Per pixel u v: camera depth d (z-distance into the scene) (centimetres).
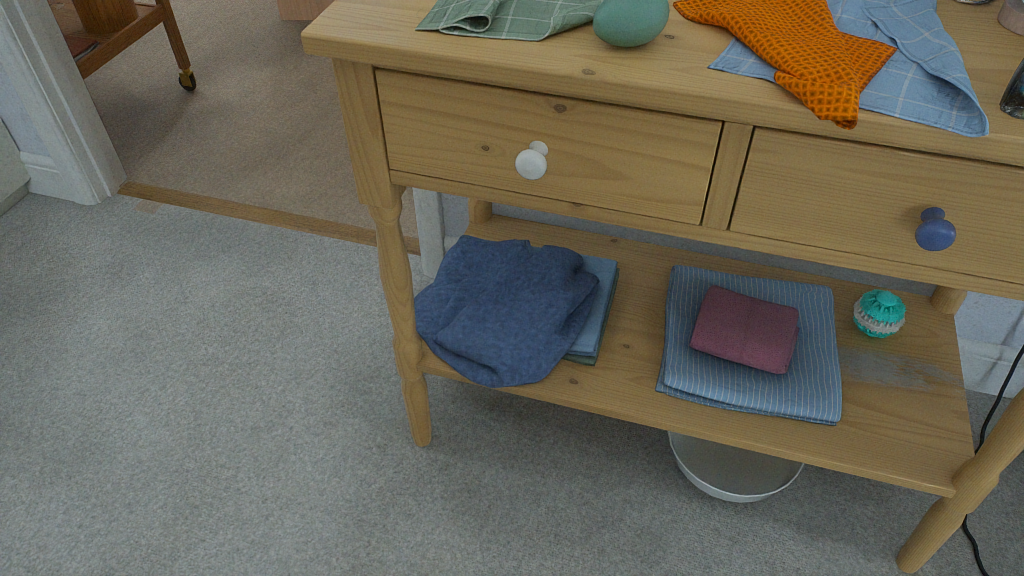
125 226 180.1
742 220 81.9
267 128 209.4
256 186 190.9
